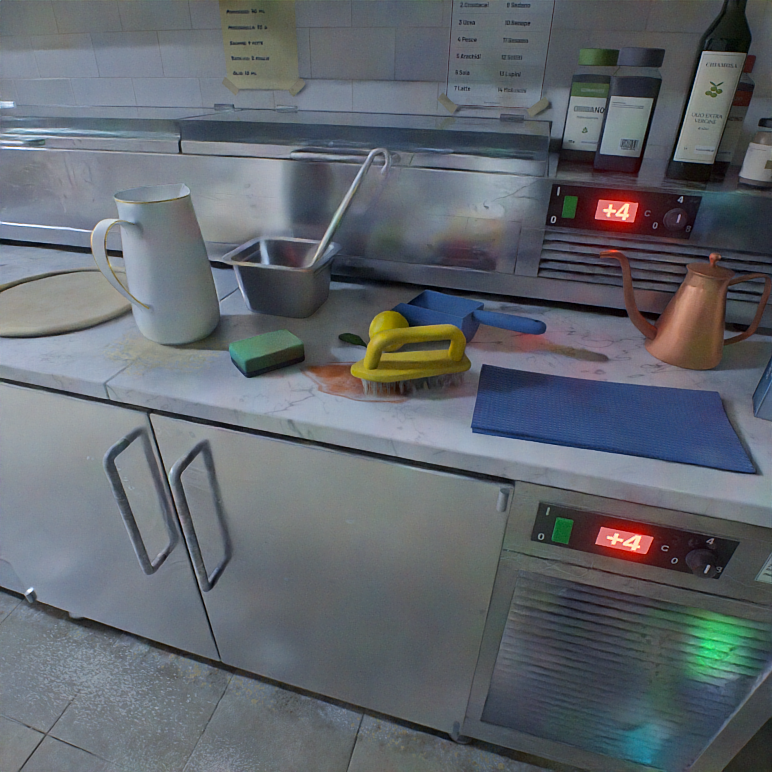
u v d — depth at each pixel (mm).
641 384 720
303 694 1180
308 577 814
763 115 981
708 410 655
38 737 1080
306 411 650
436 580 732
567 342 826
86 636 1285
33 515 963
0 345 787
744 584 601
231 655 1033
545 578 698
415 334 654
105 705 1144
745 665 687
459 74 1089
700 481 550
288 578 831
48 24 1272
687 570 610
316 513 727
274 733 1106
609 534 614
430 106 1140
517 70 1056
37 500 930
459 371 684
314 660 949
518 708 886
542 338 837
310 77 1176
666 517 582
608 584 664
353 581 787
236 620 951
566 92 1055
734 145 877
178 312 753
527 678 833
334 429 625
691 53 963
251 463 711
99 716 1123
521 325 750
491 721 926
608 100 837
